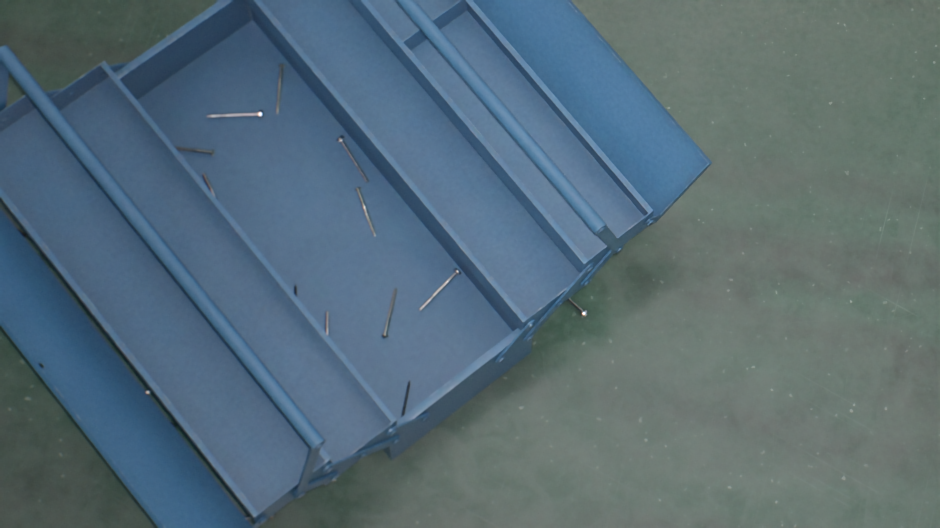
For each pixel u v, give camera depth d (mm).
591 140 2368
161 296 2306
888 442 2464
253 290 2356
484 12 2438
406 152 2421
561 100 2413
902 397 2481
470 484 2403
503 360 2382
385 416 2328
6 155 2337
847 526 2429
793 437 2455
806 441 2455
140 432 2240
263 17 2434
